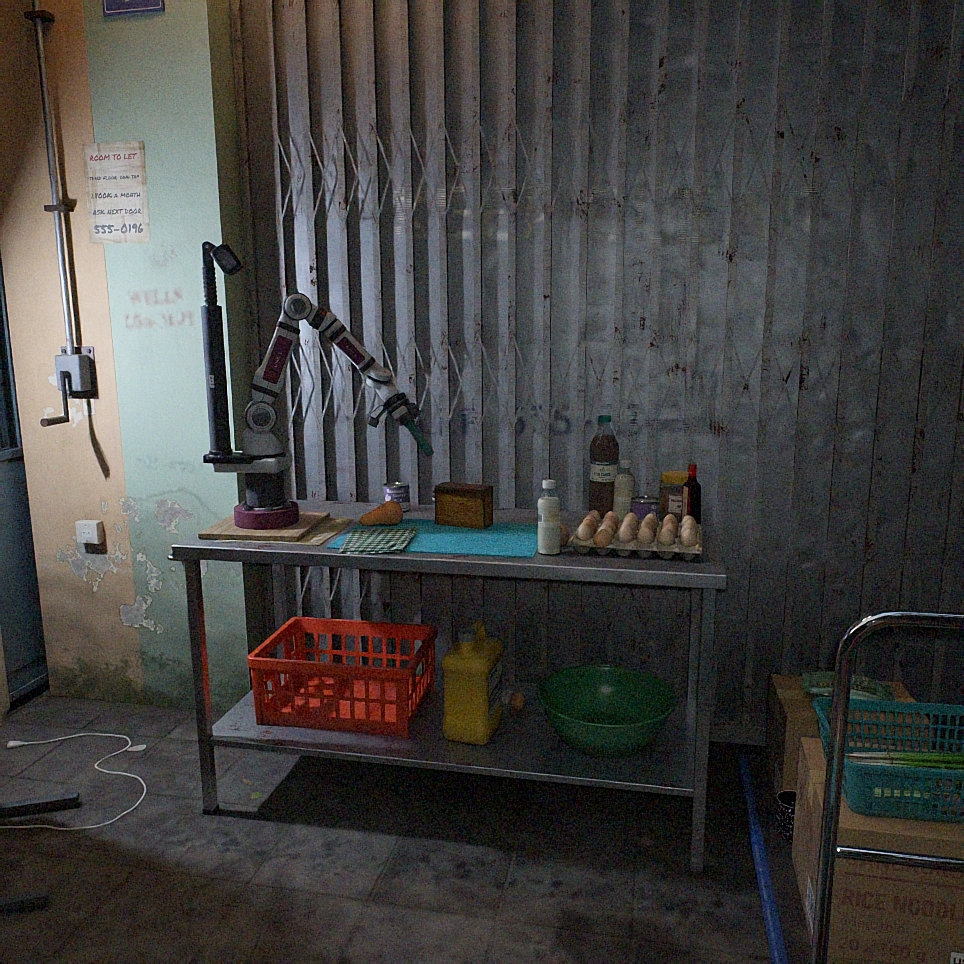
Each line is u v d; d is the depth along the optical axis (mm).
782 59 2247
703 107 2308
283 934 1841
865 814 1482
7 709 2229
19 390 2804
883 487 2421
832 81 2253
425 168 2498
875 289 2327
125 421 2742
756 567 2517
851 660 1242
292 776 2474
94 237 2637
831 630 2503
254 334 2713
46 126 2557
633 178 2405
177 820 2258
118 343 2693
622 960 1759
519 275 2525
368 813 2286
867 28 2192
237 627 2799
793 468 2457
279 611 2675
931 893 1443
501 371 2592
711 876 2017
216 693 2865
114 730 2754
